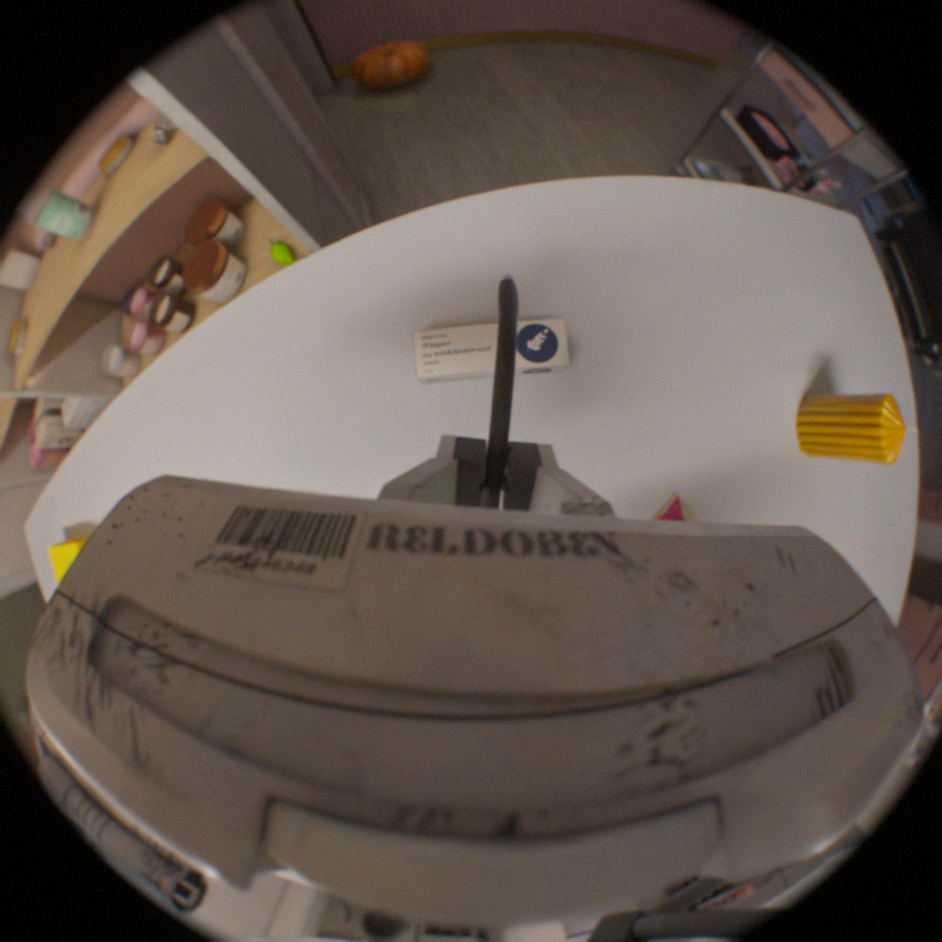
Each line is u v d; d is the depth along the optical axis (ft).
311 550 0.175
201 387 0.841
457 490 0.344
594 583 0.174
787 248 0.719
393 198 2.890
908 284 0.968
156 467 0.879
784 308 0.758
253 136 0.723
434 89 2.592
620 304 0.790
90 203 0.479
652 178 0.722
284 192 1.048
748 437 0.821
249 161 0.725
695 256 0.757
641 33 1.682
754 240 0.729
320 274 0.796
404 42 1.874
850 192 2.231
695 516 0.844
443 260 0.788
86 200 0.471
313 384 0.836
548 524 0.212
